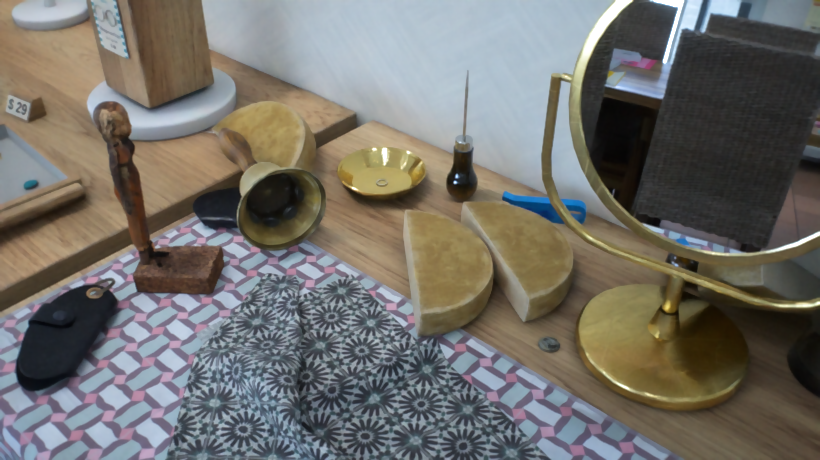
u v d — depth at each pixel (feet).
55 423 1.748
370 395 1.804
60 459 1.666
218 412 1.777
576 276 2.196
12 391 1.826
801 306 1.680
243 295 2.114
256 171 2.238
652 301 2.030
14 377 1.862
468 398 1.818
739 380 1.827
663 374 1.826
